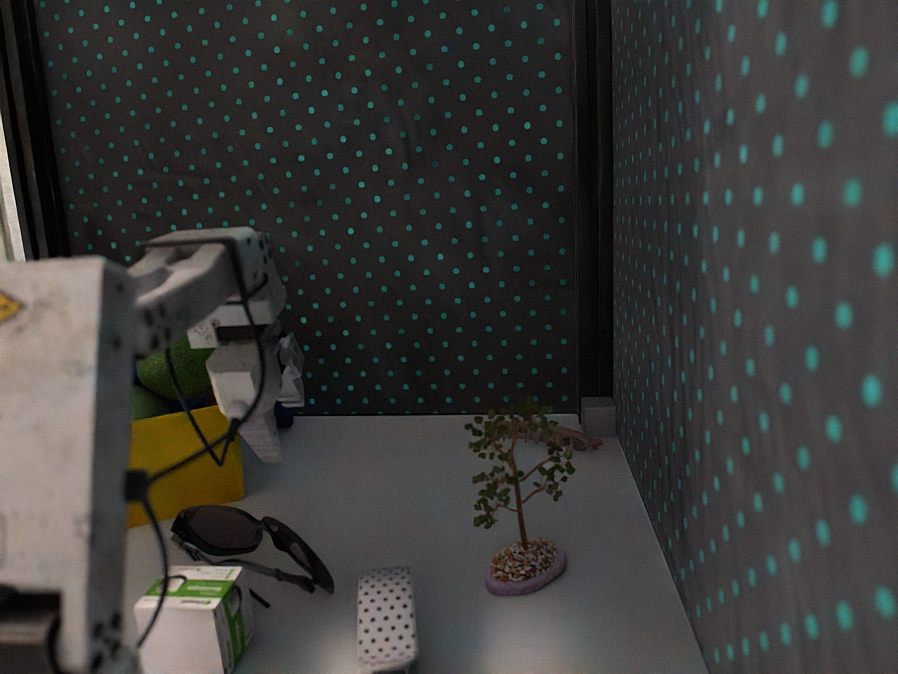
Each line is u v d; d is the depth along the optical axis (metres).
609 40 0.613
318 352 0.770
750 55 0.240
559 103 0.669
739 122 0.257
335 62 0.690
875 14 0.151
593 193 0.656
